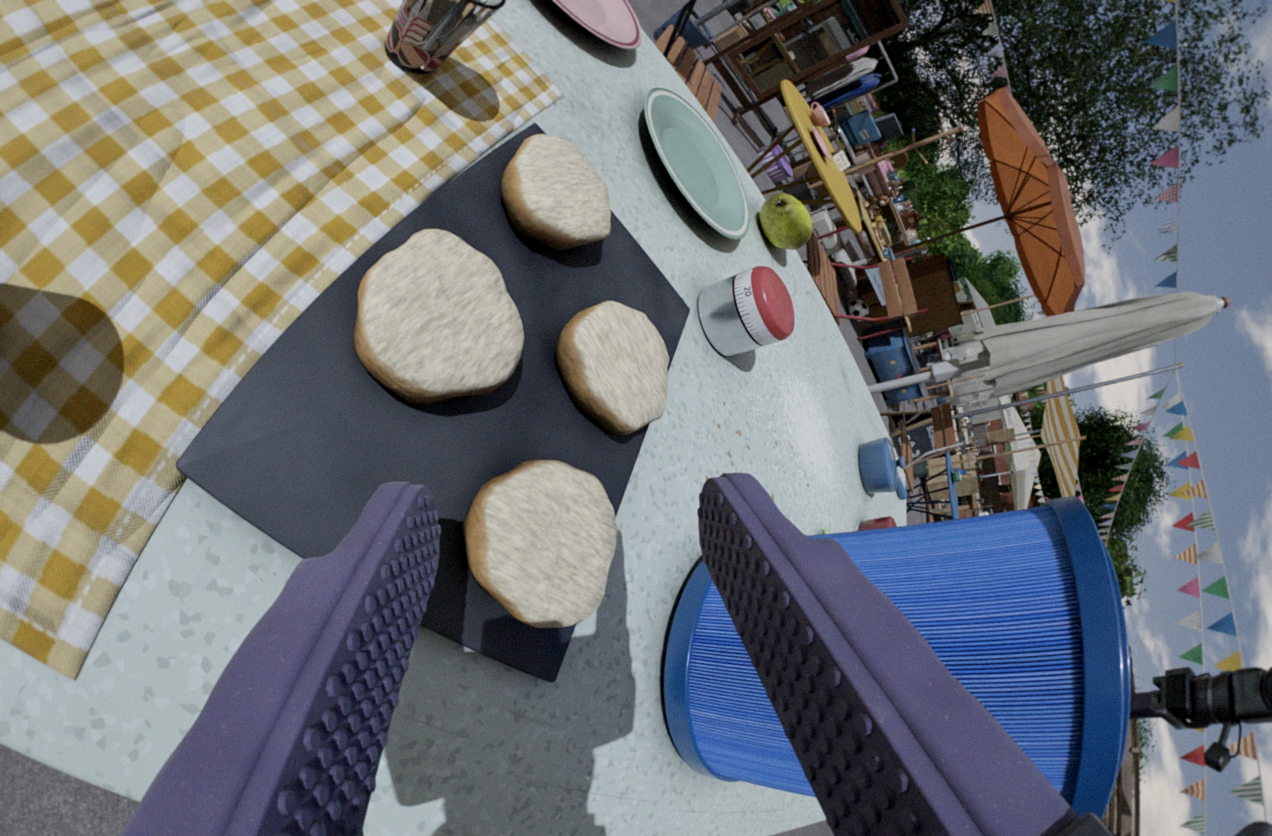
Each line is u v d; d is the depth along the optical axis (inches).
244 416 4.53
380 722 2.22
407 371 5.56
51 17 2.28
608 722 8.18
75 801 10.40
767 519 3.37
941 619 6.37
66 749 2.11
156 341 3.93
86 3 2.63
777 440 16.59
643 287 11.49
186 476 3.87
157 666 3.24
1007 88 157.09
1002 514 7.77
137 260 3.75
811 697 2.23
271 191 5.28
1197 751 61.82
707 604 9.76
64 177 2.89
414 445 6.32
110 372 3.44
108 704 2.65
